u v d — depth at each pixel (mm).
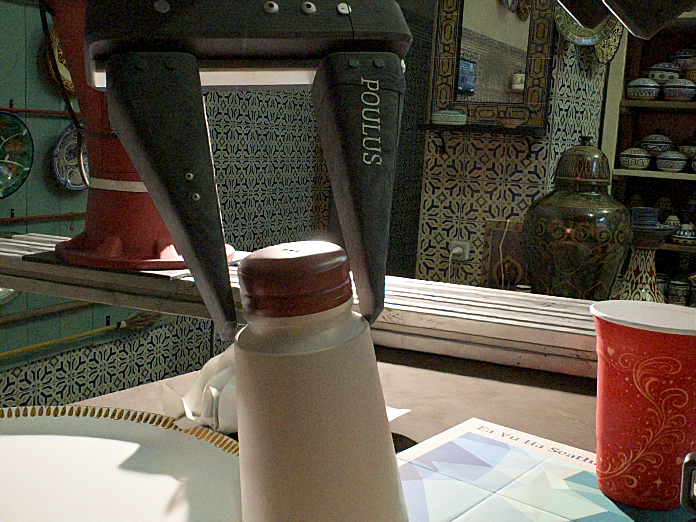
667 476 453
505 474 498
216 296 263
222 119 3376
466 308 814
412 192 5272
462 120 2772
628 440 455
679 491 459
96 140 897
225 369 531
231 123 3437
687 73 3025
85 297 908
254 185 3645
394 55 320
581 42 2645
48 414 517
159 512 409
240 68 311
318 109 322
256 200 3676
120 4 295
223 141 3401
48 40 891
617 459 462
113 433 507
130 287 892
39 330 2620
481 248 2902
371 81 309
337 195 306
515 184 2817
